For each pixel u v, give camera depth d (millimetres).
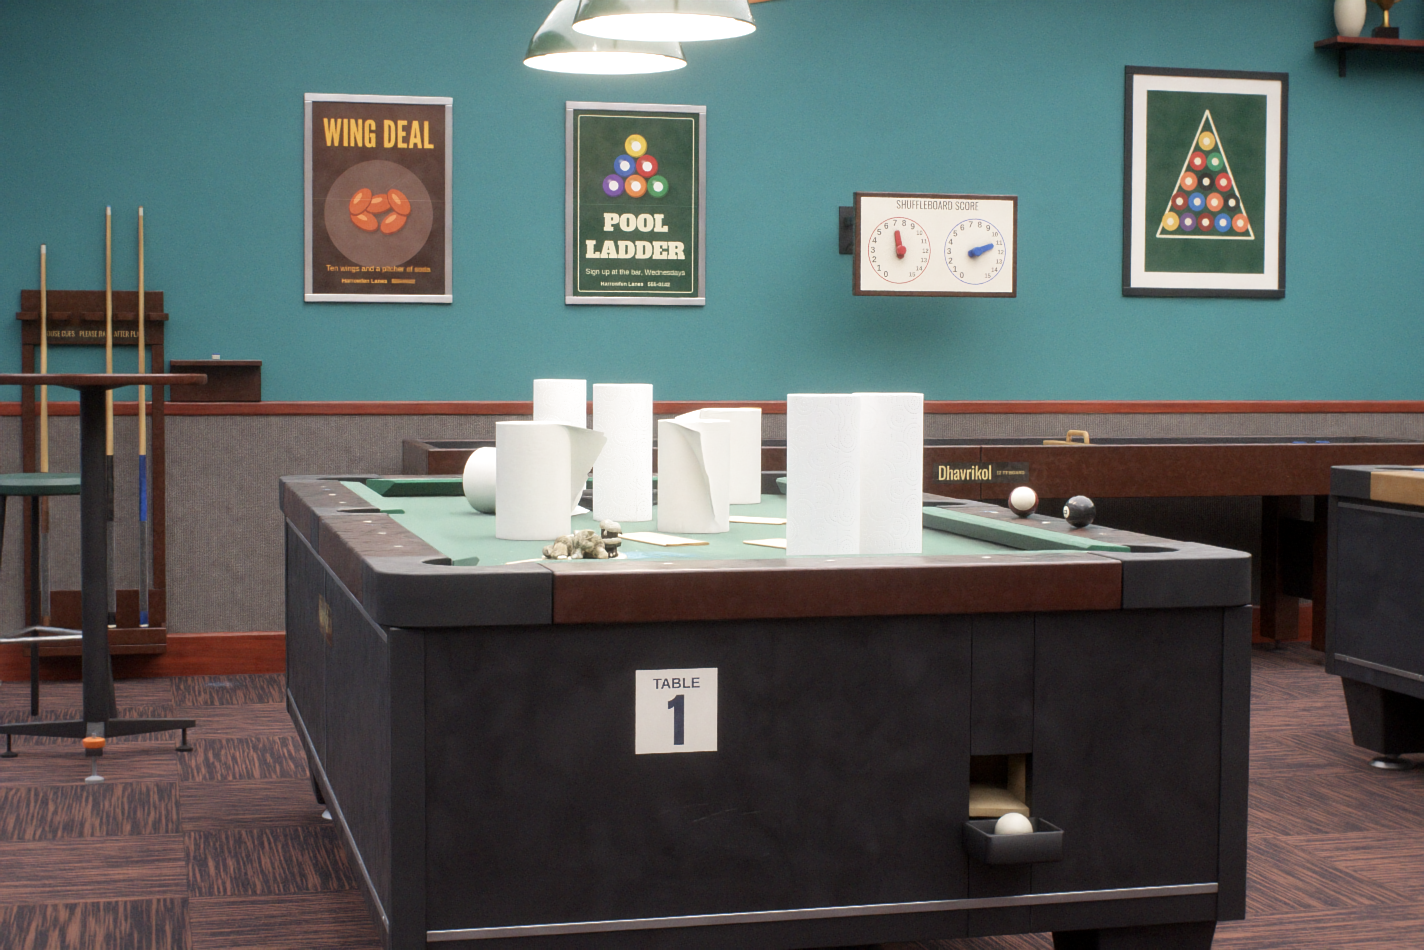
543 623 3084
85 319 7237
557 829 3125
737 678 3179
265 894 4486
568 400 5077
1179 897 3373
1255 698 7082
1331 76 8399
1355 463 7638
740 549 3915
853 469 3649
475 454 4700
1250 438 8253
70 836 4997
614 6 4132
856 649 3222
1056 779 3312
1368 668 5806
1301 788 5625
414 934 3077
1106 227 8200
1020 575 3258
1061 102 8130
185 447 7412
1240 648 3372
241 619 7488
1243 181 8322
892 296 8006
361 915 4327
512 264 7655
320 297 7484
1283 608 8132
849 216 7884
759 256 7874
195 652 7449
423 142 7549
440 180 7571
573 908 3136
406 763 3062
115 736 5899
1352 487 5841
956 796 3273
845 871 3236
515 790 3107
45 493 6233
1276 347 8400
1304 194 8396
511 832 3108
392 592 3051
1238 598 3353
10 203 7230
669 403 7813
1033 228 8128
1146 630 3336
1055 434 8192
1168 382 8295
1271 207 8357
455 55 7568
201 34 7354
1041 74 8104
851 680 3222
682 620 3135
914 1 7968
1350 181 8442
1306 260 8413
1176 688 3353
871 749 3236
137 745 6143
